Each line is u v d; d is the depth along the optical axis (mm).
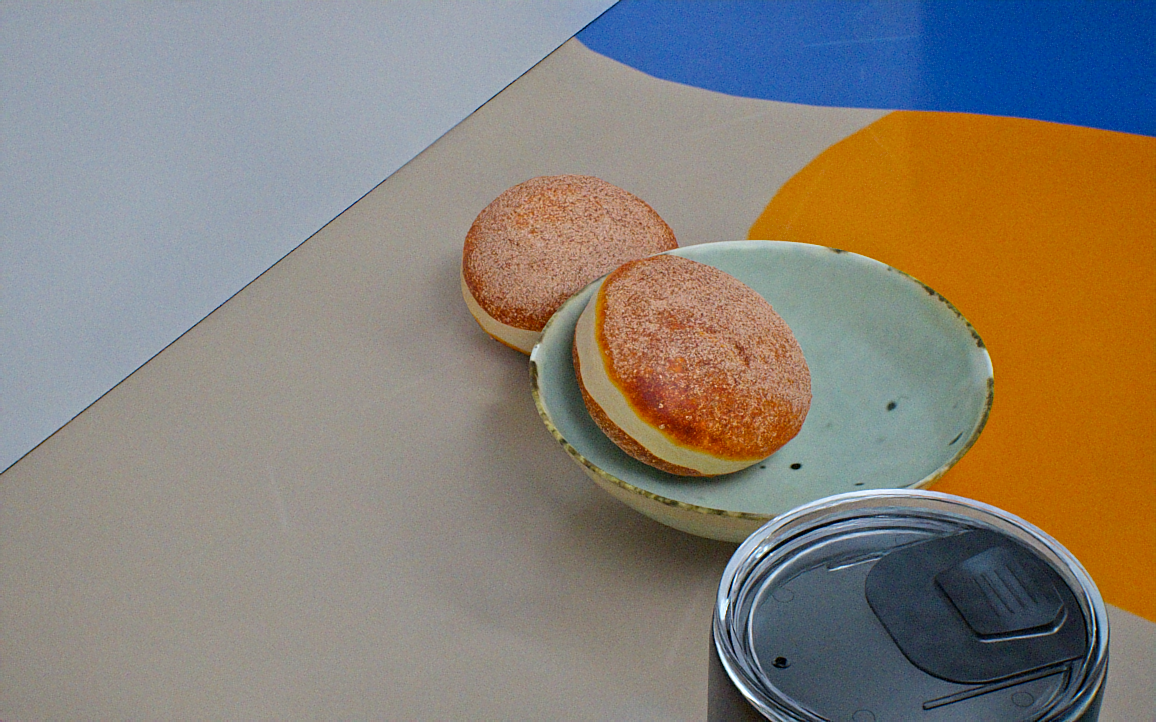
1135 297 959
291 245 993
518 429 899
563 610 819
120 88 856
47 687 794
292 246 994
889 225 1003
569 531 852
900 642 588
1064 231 997
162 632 814
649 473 847
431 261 988
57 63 821
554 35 1118
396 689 791
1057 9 1147
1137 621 810
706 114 1076
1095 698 577
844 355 889
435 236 1003
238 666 801
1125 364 924
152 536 854
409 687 791
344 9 959
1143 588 823
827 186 1027
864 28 1136
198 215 928
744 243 895
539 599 824
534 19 1096
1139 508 856
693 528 794
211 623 818
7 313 850
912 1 1156
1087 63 1106
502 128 1070
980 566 607
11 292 847
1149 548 839
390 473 880
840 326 893
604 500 865
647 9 1155
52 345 880
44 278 861
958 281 970
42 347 875
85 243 873
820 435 871
